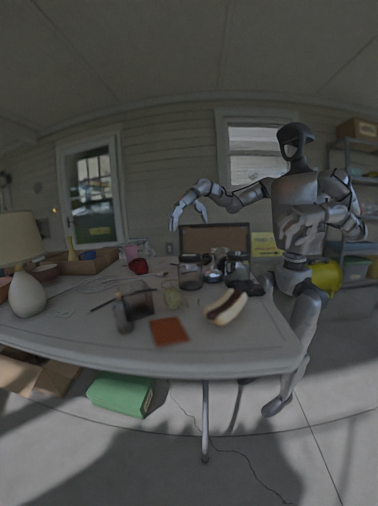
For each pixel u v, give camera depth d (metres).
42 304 0.446
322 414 0.601
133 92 1.532
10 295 0.383
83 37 0.745
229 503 0.343
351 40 0.657
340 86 1.197
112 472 0.450
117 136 1.830
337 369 0.827
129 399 0.720
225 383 0.905
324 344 1.056
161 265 0.861
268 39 0.848
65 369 0.744
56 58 0.854
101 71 1.132
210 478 0.437
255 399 0.774
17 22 0.472
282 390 0.681
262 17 0.669
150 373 0.292
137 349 0.320
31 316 0.418
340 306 1.465
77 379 0.921
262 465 0.456
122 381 0.827
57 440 0.538
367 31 0.540
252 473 0.434
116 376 0.858
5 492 0.270
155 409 0.764
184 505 0.348
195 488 0.404
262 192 0.704
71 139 1.883
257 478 0.412
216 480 0.427
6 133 1.407
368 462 0.333
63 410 0.699
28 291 0.408
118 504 0.338
